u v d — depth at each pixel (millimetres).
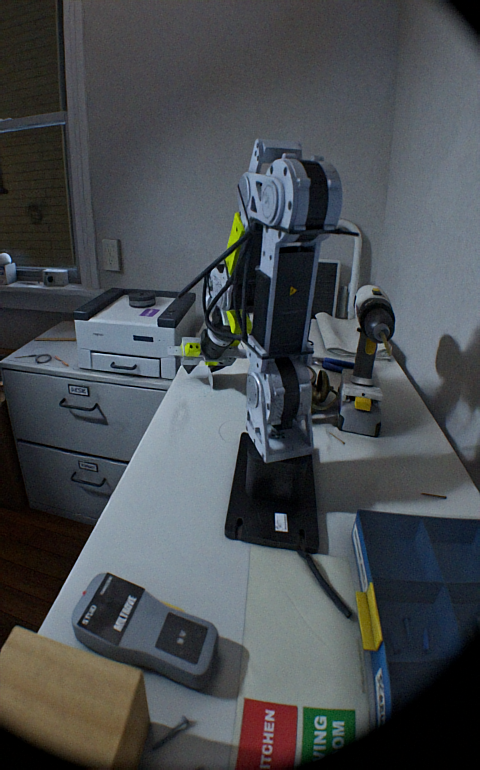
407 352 936
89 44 1250
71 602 371
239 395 777
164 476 556
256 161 437
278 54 1120
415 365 876
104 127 1337
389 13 992
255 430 493
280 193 371
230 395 777
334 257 1282
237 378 847
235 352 787
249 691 291
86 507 1344
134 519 481
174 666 292
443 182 749
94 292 1520
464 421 619
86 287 1552
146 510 495
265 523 458
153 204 1385
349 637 329
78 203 1441
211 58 1174
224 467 574
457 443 636
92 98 1313
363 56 1057
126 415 1155
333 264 1247
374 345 611
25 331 1735
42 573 1176
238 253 523
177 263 1436
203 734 260
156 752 245
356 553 410
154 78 1239
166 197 1365
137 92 1268
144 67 1234
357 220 1223
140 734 237
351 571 400
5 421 1312
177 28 1167
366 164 1160
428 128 824
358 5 1009
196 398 766
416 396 758
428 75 804
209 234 1368
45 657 242
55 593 1110
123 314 1144
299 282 431
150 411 1127
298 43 1094
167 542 448
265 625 348
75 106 1324
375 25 1016
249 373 516
